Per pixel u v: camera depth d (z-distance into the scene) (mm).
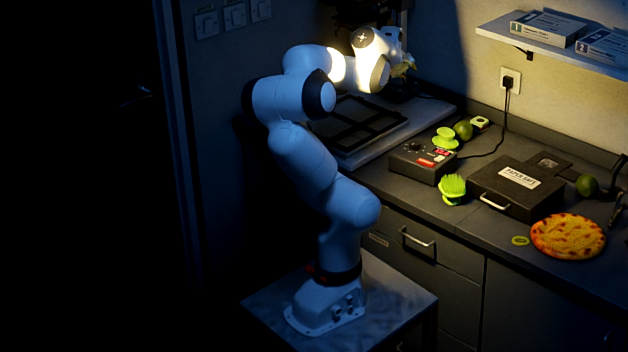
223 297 2925
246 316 2011
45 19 2115
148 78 2443
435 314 2098
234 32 2600
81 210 2379
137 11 2343
